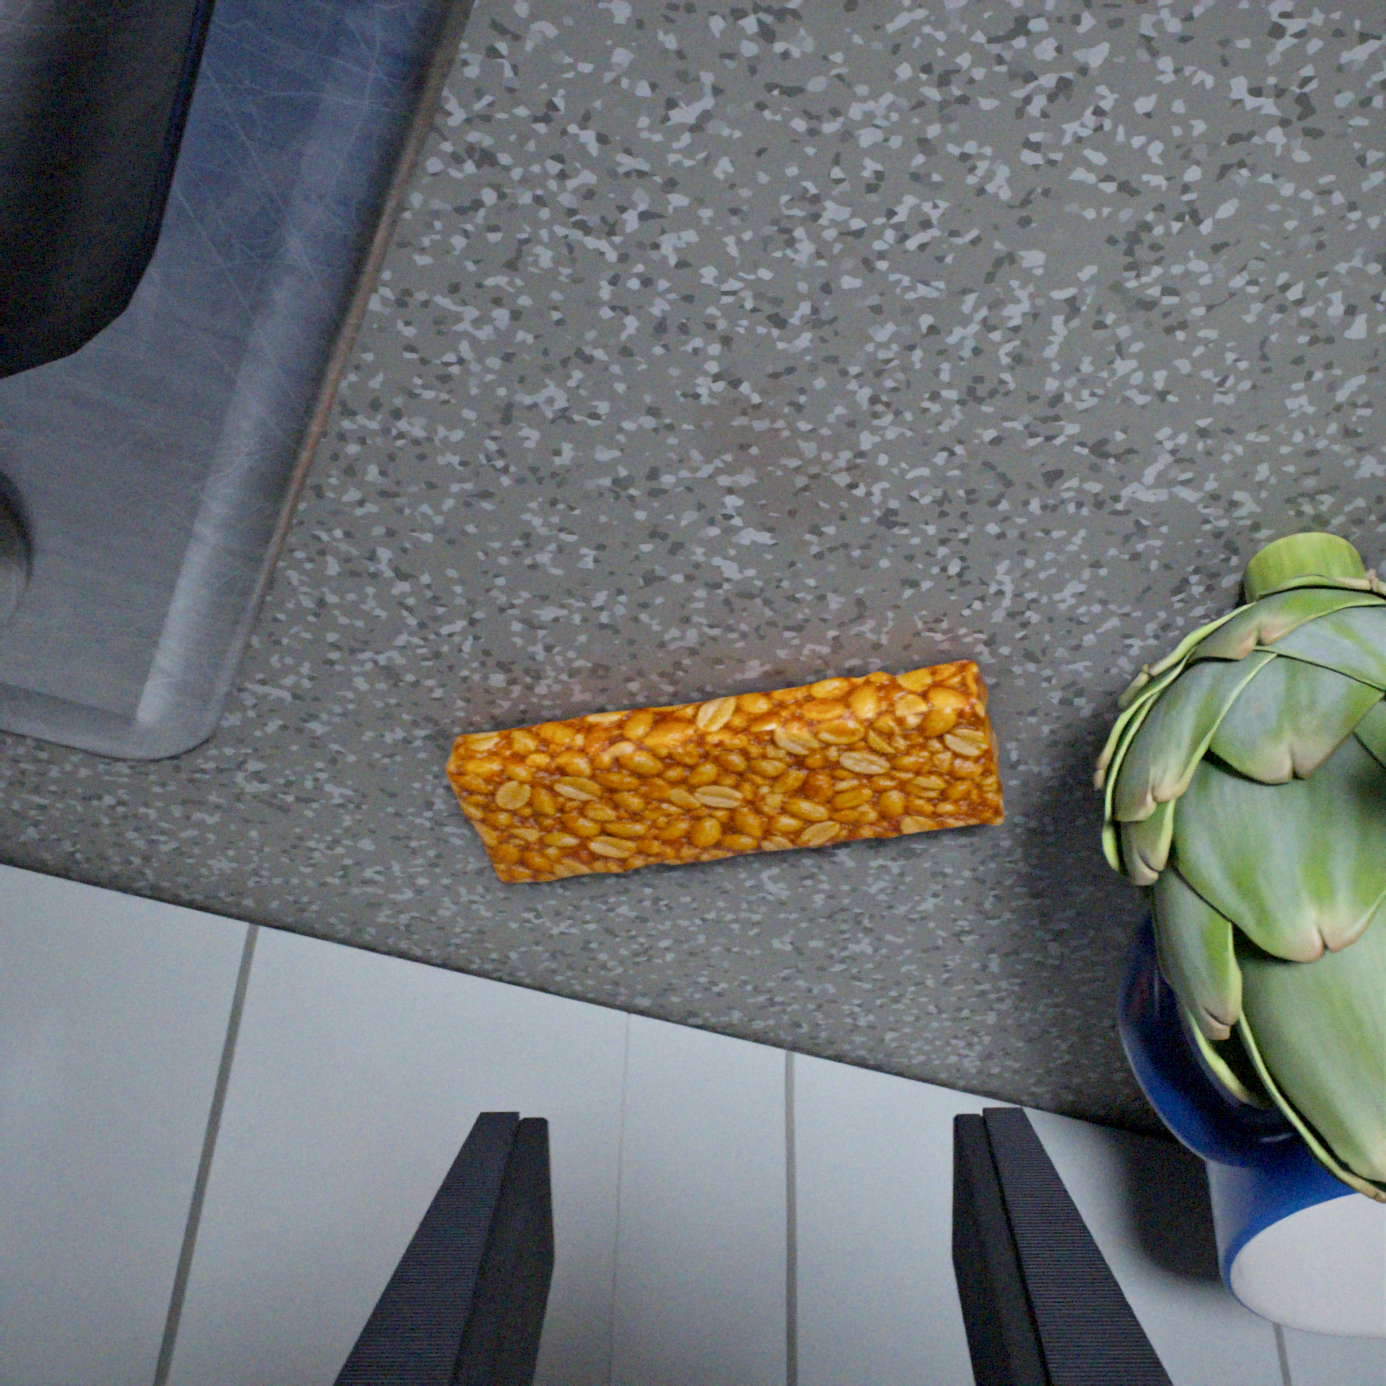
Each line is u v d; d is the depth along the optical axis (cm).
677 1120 50.7
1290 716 31.6
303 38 30.1
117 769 44.8
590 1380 45.5
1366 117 31.0
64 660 41.6
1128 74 30.5
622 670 41.7
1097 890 47.5
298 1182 45.6
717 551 38.8
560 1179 48.3
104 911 47.9
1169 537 38.2
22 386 35.7
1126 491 37.3
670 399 35.8
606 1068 50.8
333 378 35.3
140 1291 42.7
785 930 49.2
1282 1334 54.1
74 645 41.2
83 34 41.1
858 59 30.4
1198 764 33.5
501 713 42.9
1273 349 34.6
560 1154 48.8
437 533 38.7
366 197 32.2
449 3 29.5
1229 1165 40.1
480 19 30.1
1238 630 33.1
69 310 35.5
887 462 36.9
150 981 47.3
